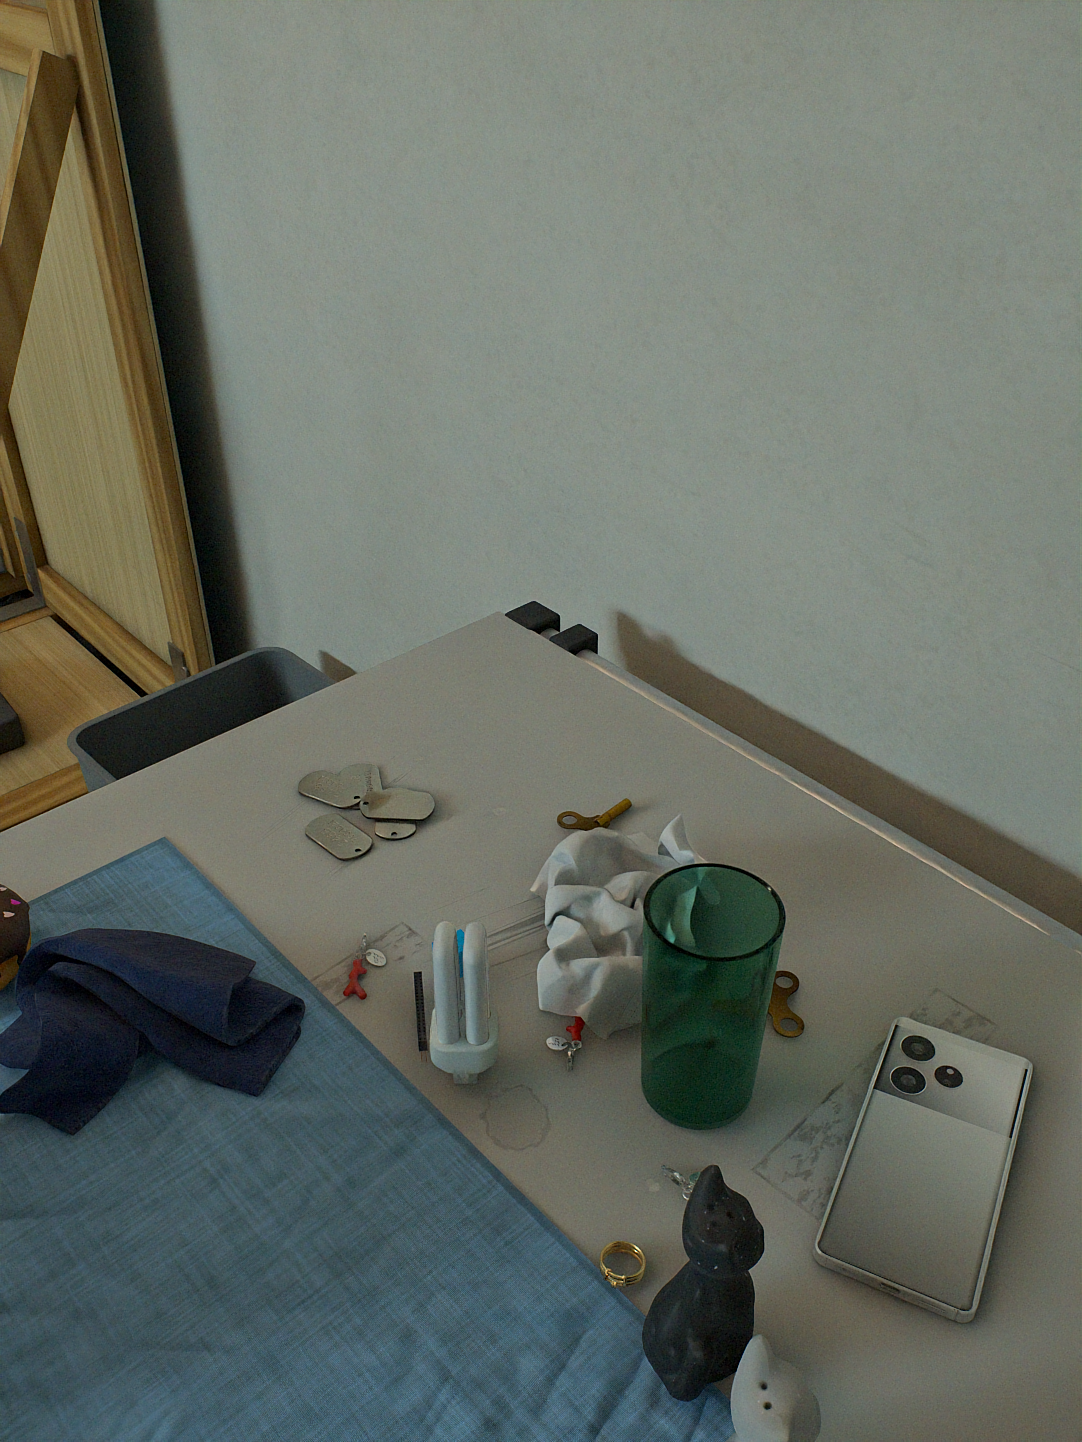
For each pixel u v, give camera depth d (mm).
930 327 811
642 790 908
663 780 917
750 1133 675
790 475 944
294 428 1472
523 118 1007
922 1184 639
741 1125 680
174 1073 706
